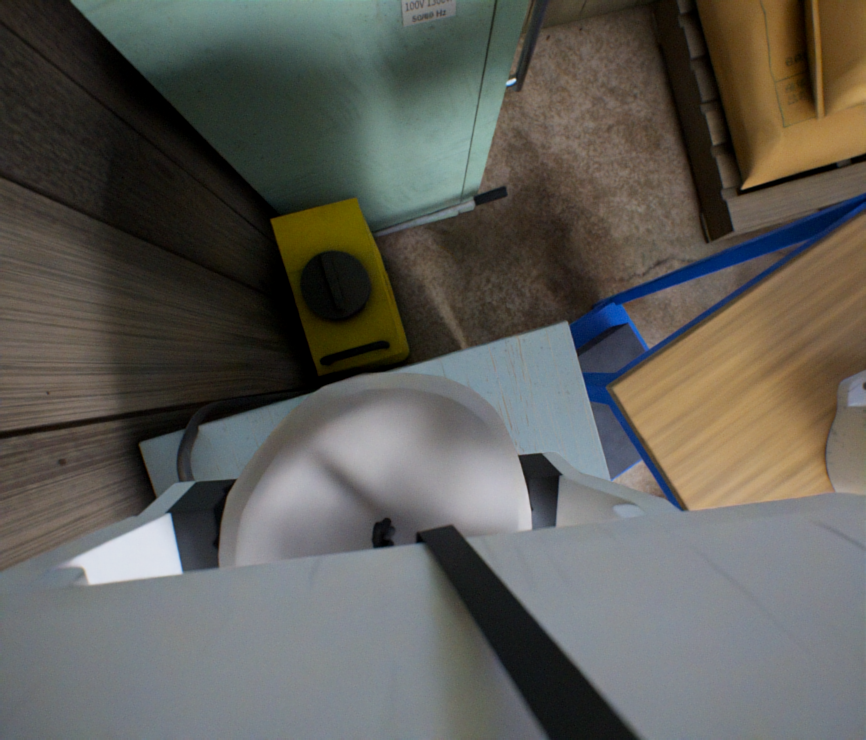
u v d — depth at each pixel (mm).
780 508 67
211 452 330
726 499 392
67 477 274
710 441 389
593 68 1210
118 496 310
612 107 1218
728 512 66
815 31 908
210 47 441
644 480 1261
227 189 714
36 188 318
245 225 751
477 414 82
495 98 674
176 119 594
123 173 426
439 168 857
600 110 1215
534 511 98
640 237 1237
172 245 482
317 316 754
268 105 547
